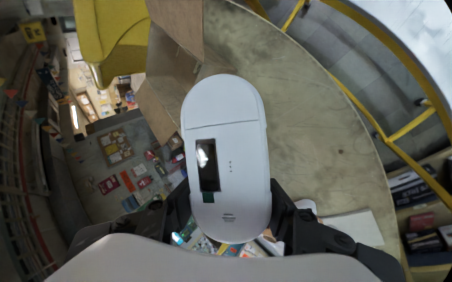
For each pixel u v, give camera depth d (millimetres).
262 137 65
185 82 400
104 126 2095
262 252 2468
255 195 64
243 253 2253
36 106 747
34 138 567
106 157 1813
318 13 445
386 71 327
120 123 2314
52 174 707
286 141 259
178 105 365
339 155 182
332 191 214
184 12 106
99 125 2029
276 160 299
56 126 1042
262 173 64
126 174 1913
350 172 173
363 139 139
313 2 419
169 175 2411
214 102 70
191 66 345
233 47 236
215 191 69
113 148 1975
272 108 249
